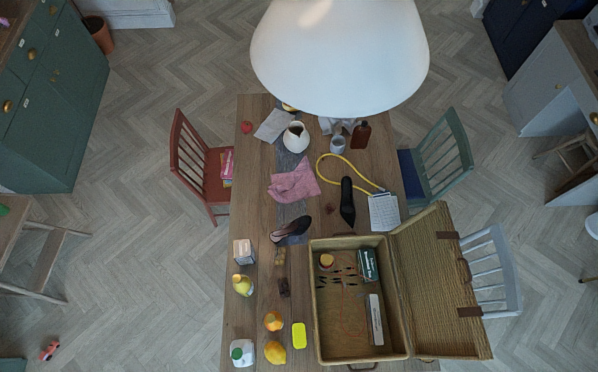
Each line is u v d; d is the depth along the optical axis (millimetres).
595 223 2324
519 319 2046
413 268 1171
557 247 2252
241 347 1162
